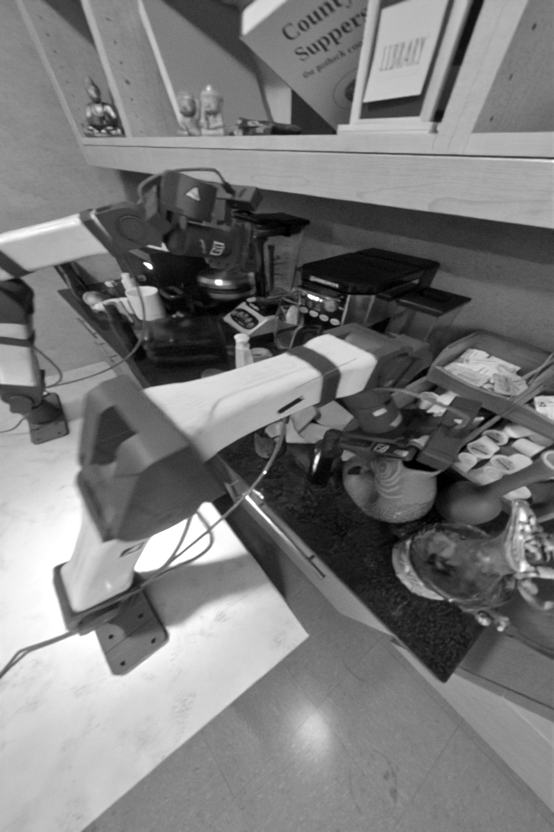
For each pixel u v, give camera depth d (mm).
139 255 1044
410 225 663
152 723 327
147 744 316
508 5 236
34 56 882
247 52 661
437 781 802
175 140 629
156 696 343
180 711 334
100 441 189
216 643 380
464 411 336
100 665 363
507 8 237
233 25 640
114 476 166
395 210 667
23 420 680
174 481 170
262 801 775
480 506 454
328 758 830
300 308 641
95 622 315
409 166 347
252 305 961
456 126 300
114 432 190
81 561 251
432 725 879
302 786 794
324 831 742
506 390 560
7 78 883
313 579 982
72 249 400
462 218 584
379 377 279
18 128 961
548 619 556
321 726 876
